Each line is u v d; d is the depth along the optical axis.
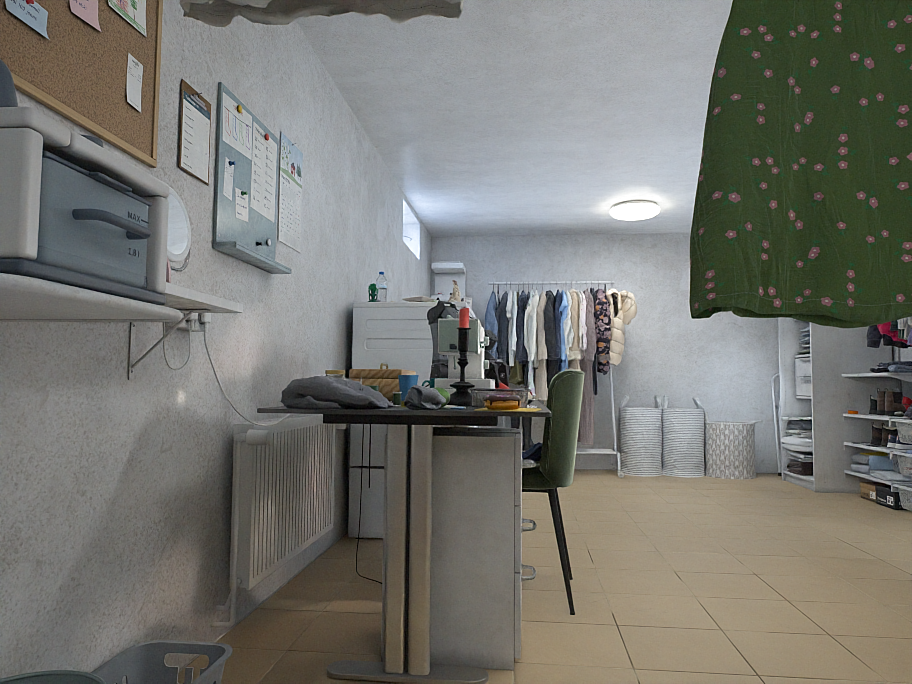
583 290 6.246
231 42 2.062
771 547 3.193
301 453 2.433
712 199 0.958
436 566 1.823
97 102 1.399
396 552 1.738
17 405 1.196
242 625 2.100
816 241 0.933
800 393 5.440
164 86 1.680
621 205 5.139
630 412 5.789
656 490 4.924
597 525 3.662
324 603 2.317
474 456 1.832
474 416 1.738
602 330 5.604
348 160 3.427
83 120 1.348
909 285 0.908
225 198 1.995
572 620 2.171
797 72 0.952
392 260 4.569
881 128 0.933
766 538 3.382
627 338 6.175
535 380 5.743
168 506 1.704
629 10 2.539
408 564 1.744
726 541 3.308
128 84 1.506
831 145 0.935
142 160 1.563
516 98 3.325
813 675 1.771
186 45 1.788
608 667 1.812
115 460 1.483
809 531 3.558
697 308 0.961
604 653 1.905
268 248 2.330
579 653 1.903
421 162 4.294
